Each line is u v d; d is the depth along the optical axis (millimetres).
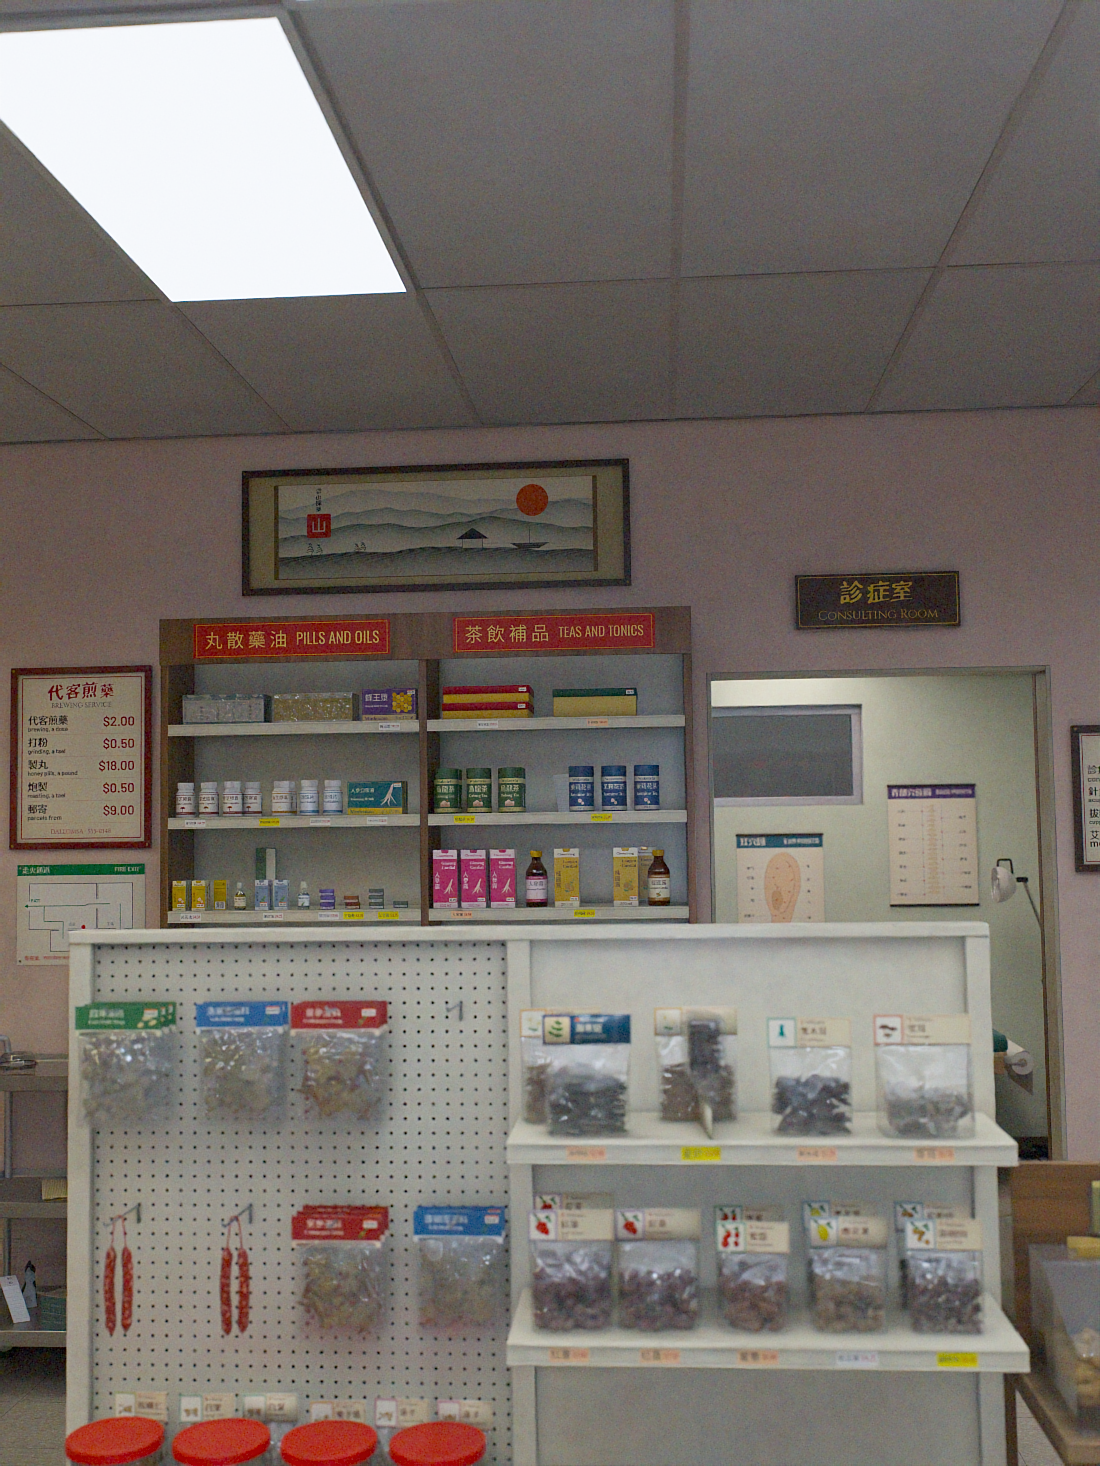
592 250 3242
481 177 2870
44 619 4729
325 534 4669
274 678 4644
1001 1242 5602
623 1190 2553
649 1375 2530
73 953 2634
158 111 2566
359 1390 2566
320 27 2325
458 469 4639
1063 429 4520
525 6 2274
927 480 4542
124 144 2688
